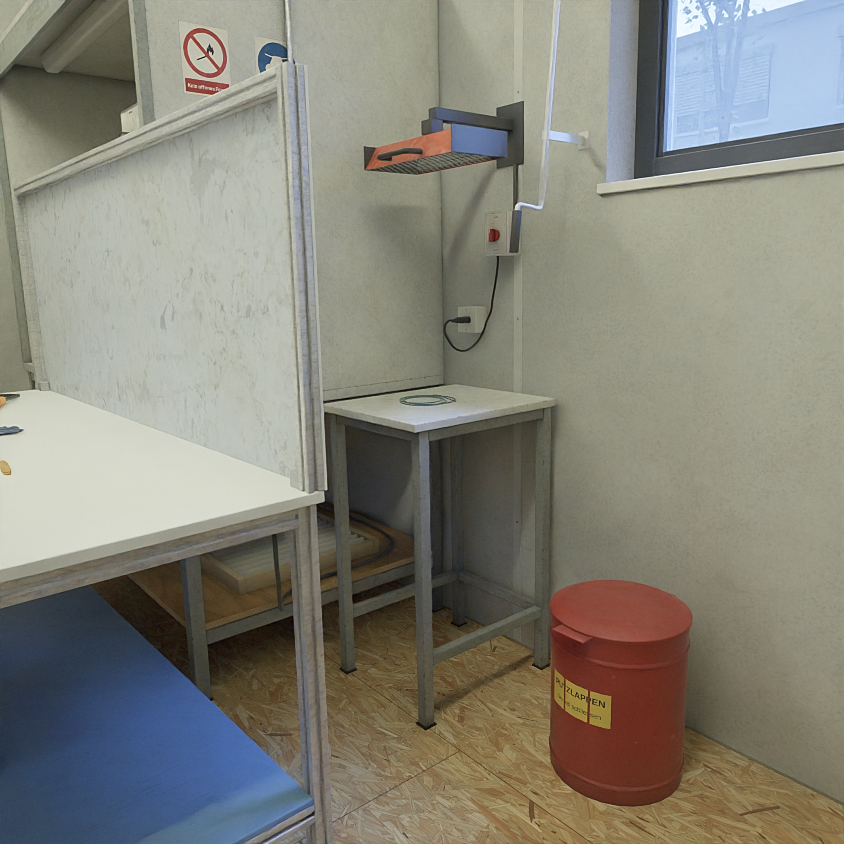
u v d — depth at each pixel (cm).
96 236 184.8
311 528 119.3
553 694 165.0
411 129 213.9
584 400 193.4
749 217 153.4
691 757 170.6
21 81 286.9
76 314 206.6
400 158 182.0
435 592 246.2
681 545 176.8
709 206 159.8
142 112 166.4
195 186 138.7
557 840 146.6
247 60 180.3
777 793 158.2
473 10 204.9
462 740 178.8
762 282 153.2
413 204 217.9
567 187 188.3
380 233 211.9
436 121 181.7
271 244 120.6
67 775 134.5
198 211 139.2
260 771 134.3
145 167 155.4
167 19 167.3
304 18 188.3
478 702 194.5
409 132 213.6
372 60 202.6
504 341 213.1
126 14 234.5
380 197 210.2
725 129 1172.5
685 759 169.9
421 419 172.4
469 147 169.7
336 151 199.3
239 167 125.0
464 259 221.3
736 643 169.1
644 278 174.6
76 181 190.6
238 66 179.1
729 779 162.9
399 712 190.9
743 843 144.7
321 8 190.9
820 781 158.1
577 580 203.9
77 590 215.7
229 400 140.5
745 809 153.8
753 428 158.9
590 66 178.1
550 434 198.7
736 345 159.4
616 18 173.6
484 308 216.0
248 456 137.7
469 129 169.0
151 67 166.5
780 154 157.4
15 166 289.5
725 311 160.2
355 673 210.3
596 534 196.5
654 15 175.2
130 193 163.8
